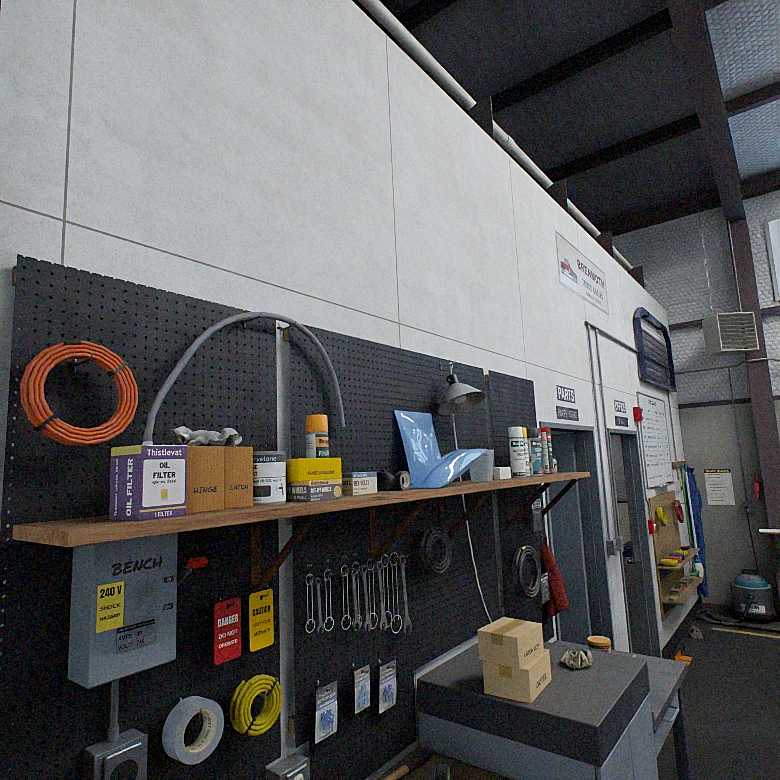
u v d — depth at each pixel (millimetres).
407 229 2243
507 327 2927
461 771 1686
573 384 3684
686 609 5711
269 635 1375
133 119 1314
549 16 4677
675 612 5287
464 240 2646
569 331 3754
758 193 6469
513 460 2418
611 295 4803
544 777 1580
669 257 7089
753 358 6088
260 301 1564
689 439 6679
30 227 1102
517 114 5770
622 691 1714
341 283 1863
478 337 2639
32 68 1143
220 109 1533
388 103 2245
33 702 988
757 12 4532
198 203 1435
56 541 844
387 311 2059
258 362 1501
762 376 6020
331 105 1939
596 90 5409
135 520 943
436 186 2486
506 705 1669
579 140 6088
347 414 1770
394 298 2107
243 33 1639
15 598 985
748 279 6184
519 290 3125
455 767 1710
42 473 1044
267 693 1317
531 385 3034
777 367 6258
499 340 2826
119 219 1255
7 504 993
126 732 1099
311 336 1624
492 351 2744
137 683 1138
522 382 2939
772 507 5860
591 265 4394
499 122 5893
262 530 1442
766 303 6379
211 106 1509
